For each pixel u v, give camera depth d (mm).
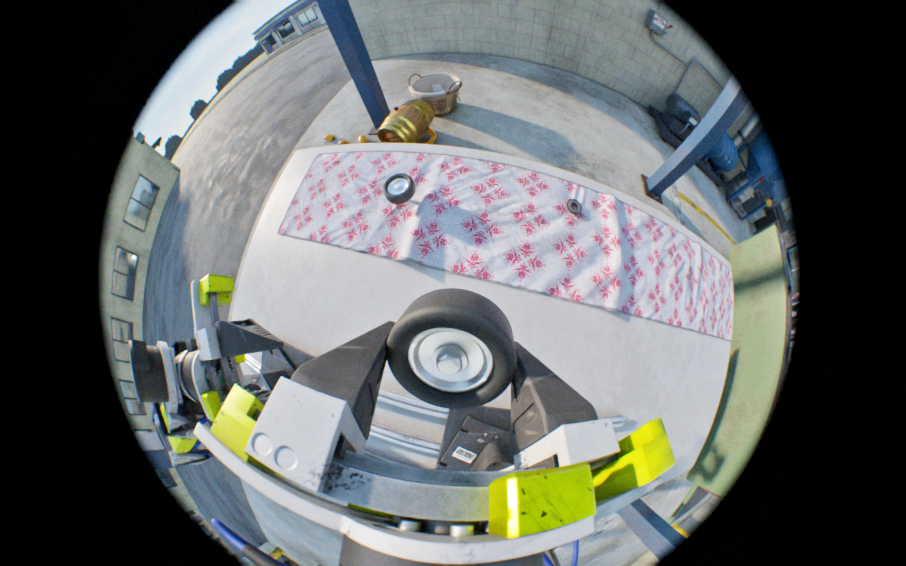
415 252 372
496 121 1369
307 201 443
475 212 393
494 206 392
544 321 344
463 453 277
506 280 363
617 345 319
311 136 1569
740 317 420
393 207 411
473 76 1552
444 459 277
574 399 71
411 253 369
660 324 312
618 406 291
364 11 1006
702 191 1097
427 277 377
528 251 369
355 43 653
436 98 1201
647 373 295
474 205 396
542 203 386
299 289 397
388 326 106
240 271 1334
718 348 256
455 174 415
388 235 399
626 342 317
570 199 375
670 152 1220
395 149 447
